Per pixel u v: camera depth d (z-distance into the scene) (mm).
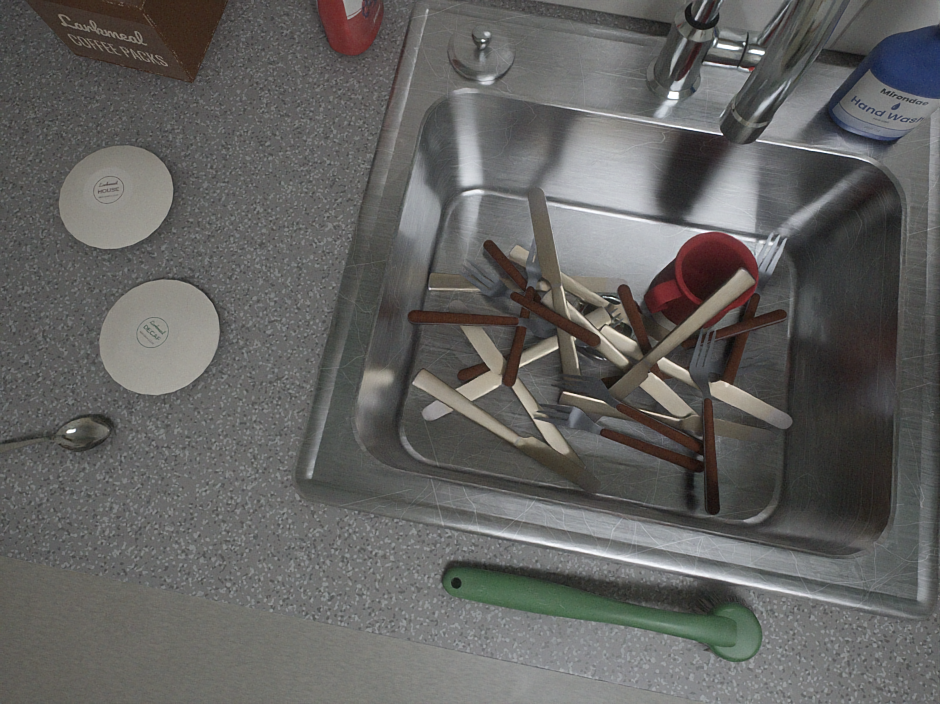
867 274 605
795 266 736
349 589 494
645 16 611
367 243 559
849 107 562
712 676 481
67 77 600
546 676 1312
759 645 452
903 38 505
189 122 590
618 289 661
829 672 482
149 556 499
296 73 603
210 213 568
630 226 751
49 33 612
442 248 743
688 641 486
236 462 517
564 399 680
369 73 603
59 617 1334
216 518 506
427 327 720
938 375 532
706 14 505
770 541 522
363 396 546
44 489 511
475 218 752
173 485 512
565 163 680
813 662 483
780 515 656
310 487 508
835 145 584
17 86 598
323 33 613
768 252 729
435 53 606
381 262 555
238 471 515
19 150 582
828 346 645
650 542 501
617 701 1301
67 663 1313
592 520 505
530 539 500
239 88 598
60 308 547
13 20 615
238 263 557
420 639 486
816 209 668
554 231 749
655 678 480
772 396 703
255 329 543
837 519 569
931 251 559
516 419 696
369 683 1307
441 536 504
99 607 1339
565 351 679
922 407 527
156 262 557
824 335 656
